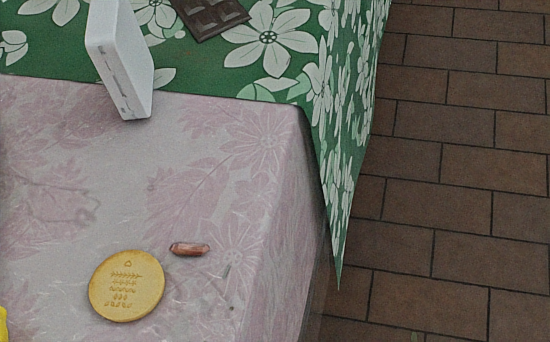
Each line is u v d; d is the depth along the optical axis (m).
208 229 0.500
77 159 0.552
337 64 0.715
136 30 0.549
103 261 0.481
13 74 0.619
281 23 0.621
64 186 0.537
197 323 0.457
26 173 0.548
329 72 0.662
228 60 0.600
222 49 0.609
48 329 0.465
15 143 0.569
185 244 0.482
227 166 0.533
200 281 0.475
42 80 0.610
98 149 0.556
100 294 0.465
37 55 0.628
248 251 0.486
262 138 0.546
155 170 0.537
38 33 0.647
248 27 0.623
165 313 0.463
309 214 0.706
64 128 0.573
